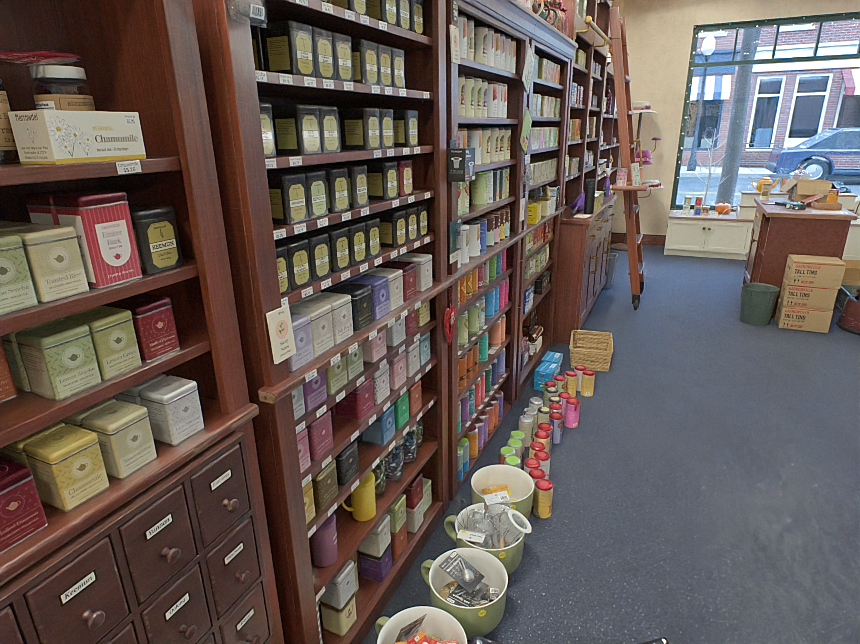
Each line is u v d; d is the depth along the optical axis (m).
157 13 0.784
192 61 0.830
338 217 1.243
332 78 1.181
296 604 1.266
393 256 1.510
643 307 4.502
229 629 1.022
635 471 2.363
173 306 1.023
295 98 1.431
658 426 2.713
